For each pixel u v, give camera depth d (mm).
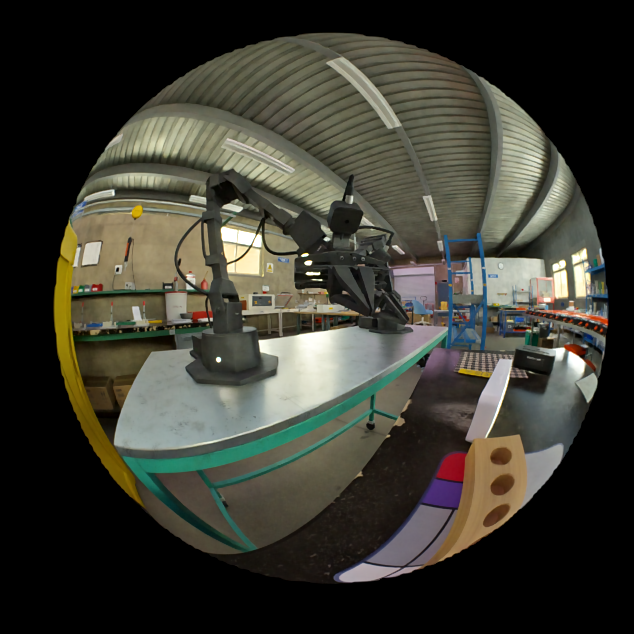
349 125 1865
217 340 291
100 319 629
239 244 4700
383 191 3922
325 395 249
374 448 951
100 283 588
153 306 1175
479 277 5896
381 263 299
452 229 5711
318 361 412
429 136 1787
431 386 302
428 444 152
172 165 1780
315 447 785
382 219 5413
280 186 3653
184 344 951
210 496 397
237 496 473
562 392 84
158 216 1093
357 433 1135
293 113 1553
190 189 2884
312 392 259
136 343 998
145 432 86
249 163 2620
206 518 217
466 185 2892
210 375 269
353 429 1188
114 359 743
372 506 83
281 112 1484
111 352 722
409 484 101
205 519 205
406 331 744
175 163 1805
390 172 3104
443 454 128
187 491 345
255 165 2759
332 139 2223
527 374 222
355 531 56
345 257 278
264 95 1045
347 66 434
